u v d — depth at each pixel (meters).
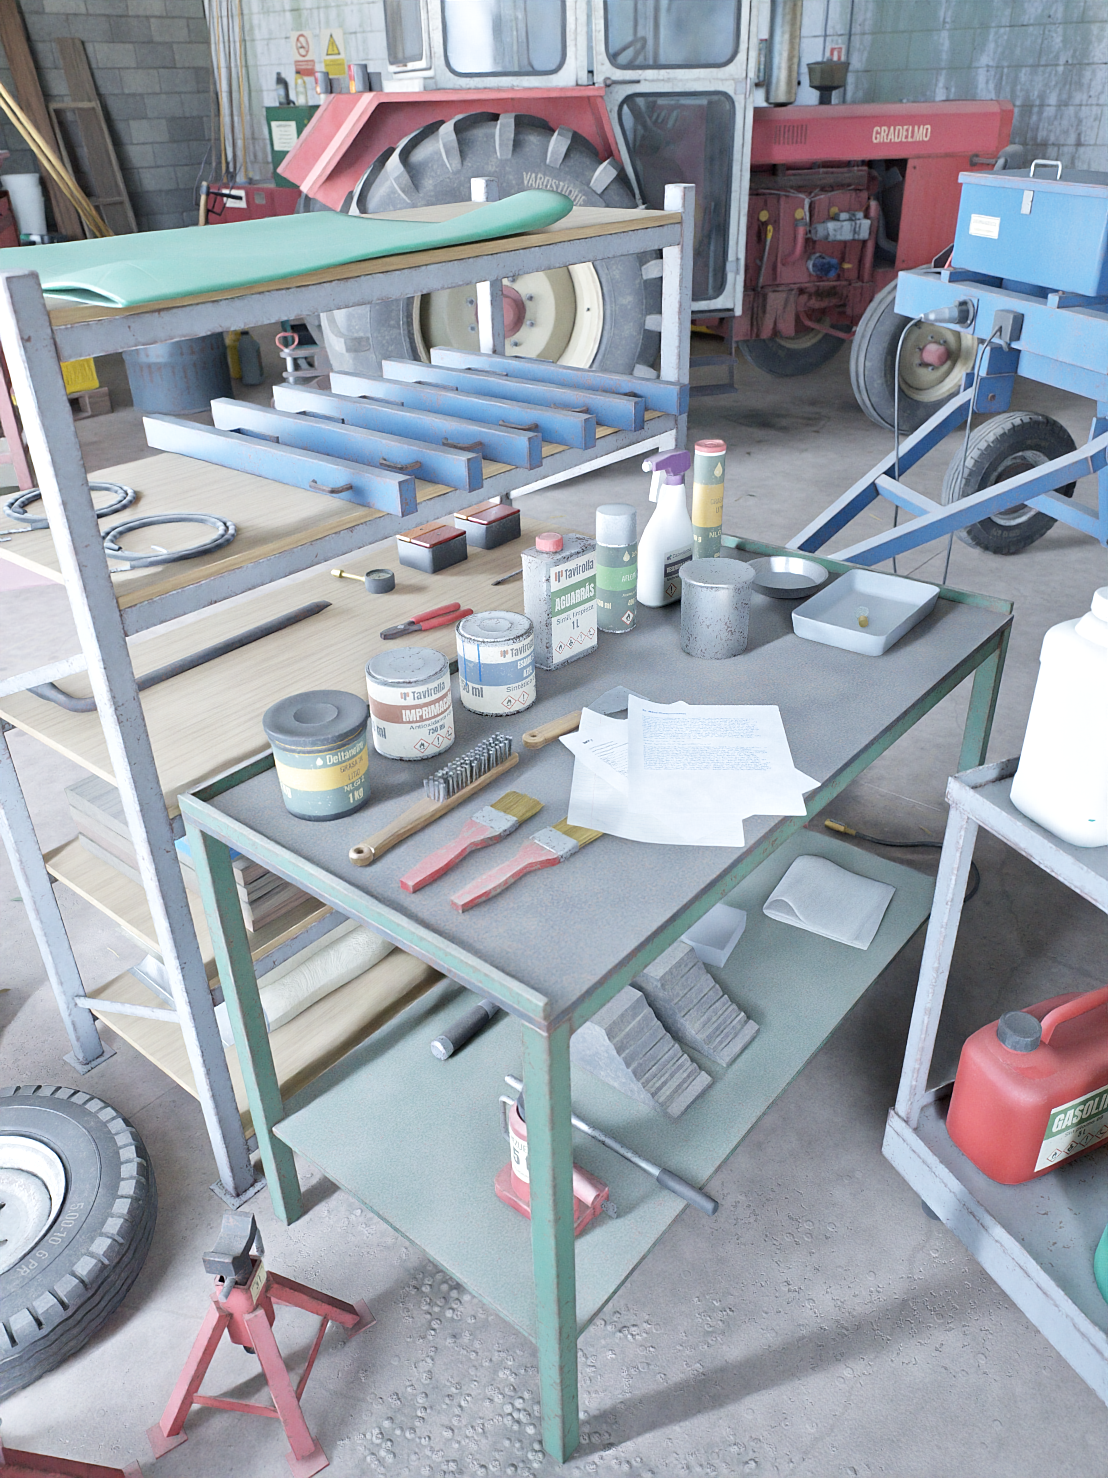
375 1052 1.793
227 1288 1.415
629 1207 1.534
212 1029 1.656
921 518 3.131
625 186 4.482
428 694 1.446
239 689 1.765
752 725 1.546
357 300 1.454
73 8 9.610
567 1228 1.239
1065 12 6.232
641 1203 1.539
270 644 1.908
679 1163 1.595
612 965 1.131
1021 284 3.397
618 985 1.161
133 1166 1.731
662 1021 1.804
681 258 1.959
